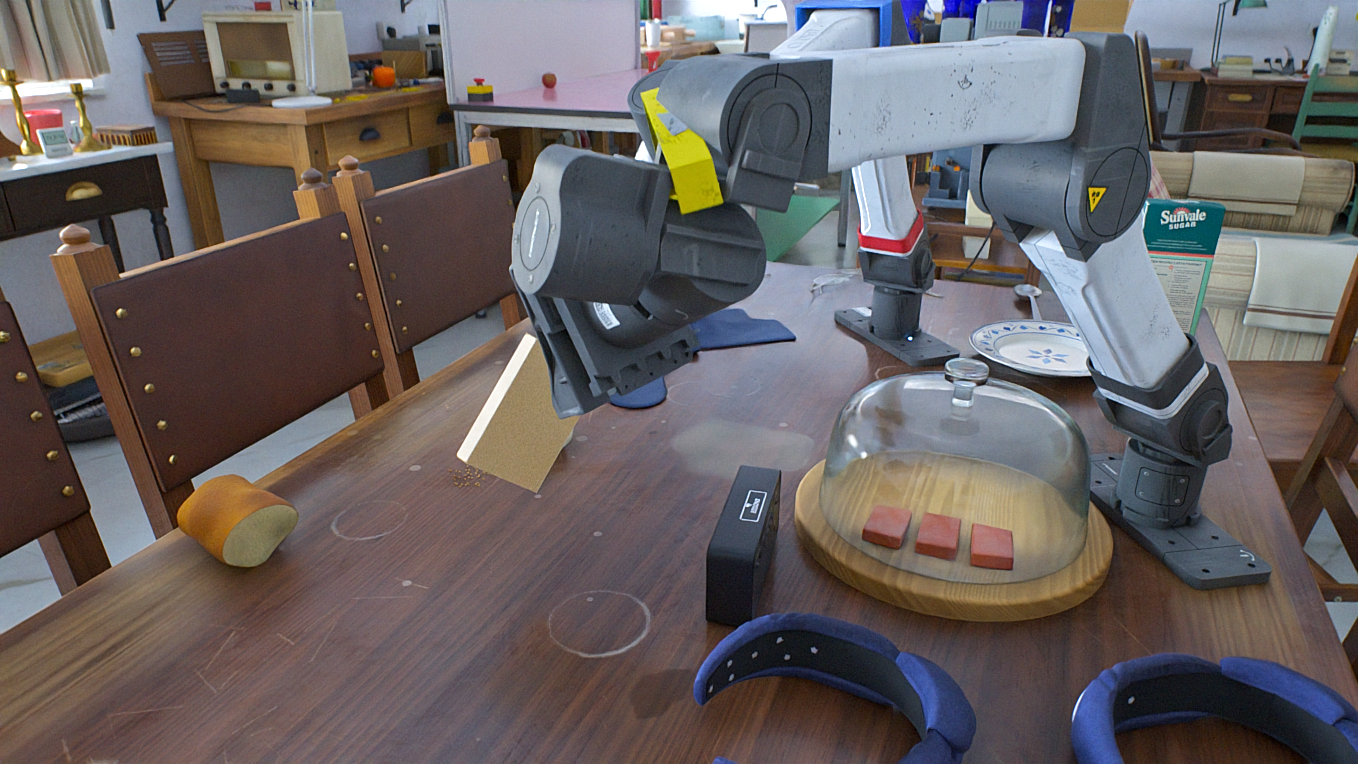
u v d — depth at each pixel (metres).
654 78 0.683
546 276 0.412
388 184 4.136
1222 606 0.680
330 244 1.137
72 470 0.888
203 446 0.974
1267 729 0.550
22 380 0.837
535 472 0.707
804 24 0.912
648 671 0.618
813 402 1.019
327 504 0.821
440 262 1.367
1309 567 0.726
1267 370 1.891
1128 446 0.771
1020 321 1.208
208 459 0.981
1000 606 0.659
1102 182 0.538
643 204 0.429
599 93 3.533
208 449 0.980
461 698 0.595
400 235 1.283
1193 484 0.744
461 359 1.143
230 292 1.001
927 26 2.583
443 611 0.679
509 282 1.534
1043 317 1.278
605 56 4.304
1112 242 0.581
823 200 4.456
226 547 0.706
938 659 0.628
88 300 0.866
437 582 0.712
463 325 3.501
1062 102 0.517
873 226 1.077
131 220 2.992
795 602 0.687
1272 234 2.927
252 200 3.438
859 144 0.461
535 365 0.674
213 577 0.720
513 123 3.188
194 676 0.616
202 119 2.989
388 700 0.594
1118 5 4.822
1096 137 0.522
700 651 0.636
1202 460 0.717
